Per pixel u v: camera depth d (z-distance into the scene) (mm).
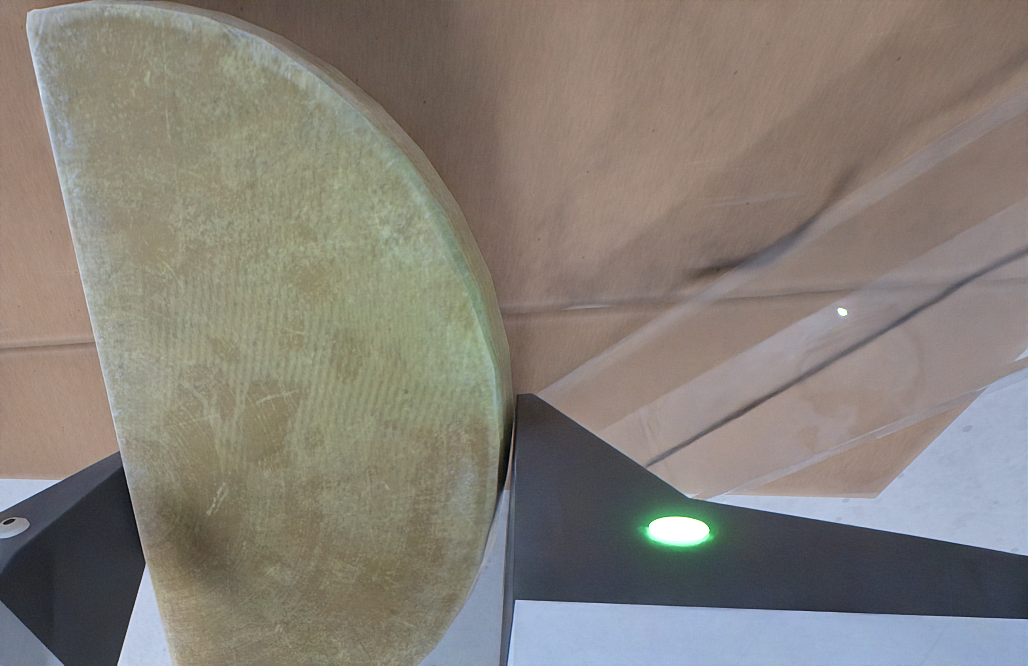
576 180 166
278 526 103
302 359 86
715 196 160
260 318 85
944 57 132
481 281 76
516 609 52
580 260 179
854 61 136
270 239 79
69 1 168
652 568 53
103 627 109
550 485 69
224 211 79
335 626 113
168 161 78
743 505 253
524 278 187
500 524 291
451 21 150
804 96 142
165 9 70
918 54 133
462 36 151
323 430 91
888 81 137
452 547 95
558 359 200
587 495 65
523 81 154
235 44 69
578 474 69
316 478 96
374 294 78
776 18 135
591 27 144
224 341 89
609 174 163
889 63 135
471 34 151
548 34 147
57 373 264
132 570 117
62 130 81
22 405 282
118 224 85
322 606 111
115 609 112
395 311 79
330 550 103
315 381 87
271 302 83
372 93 164
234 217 79
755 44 139
